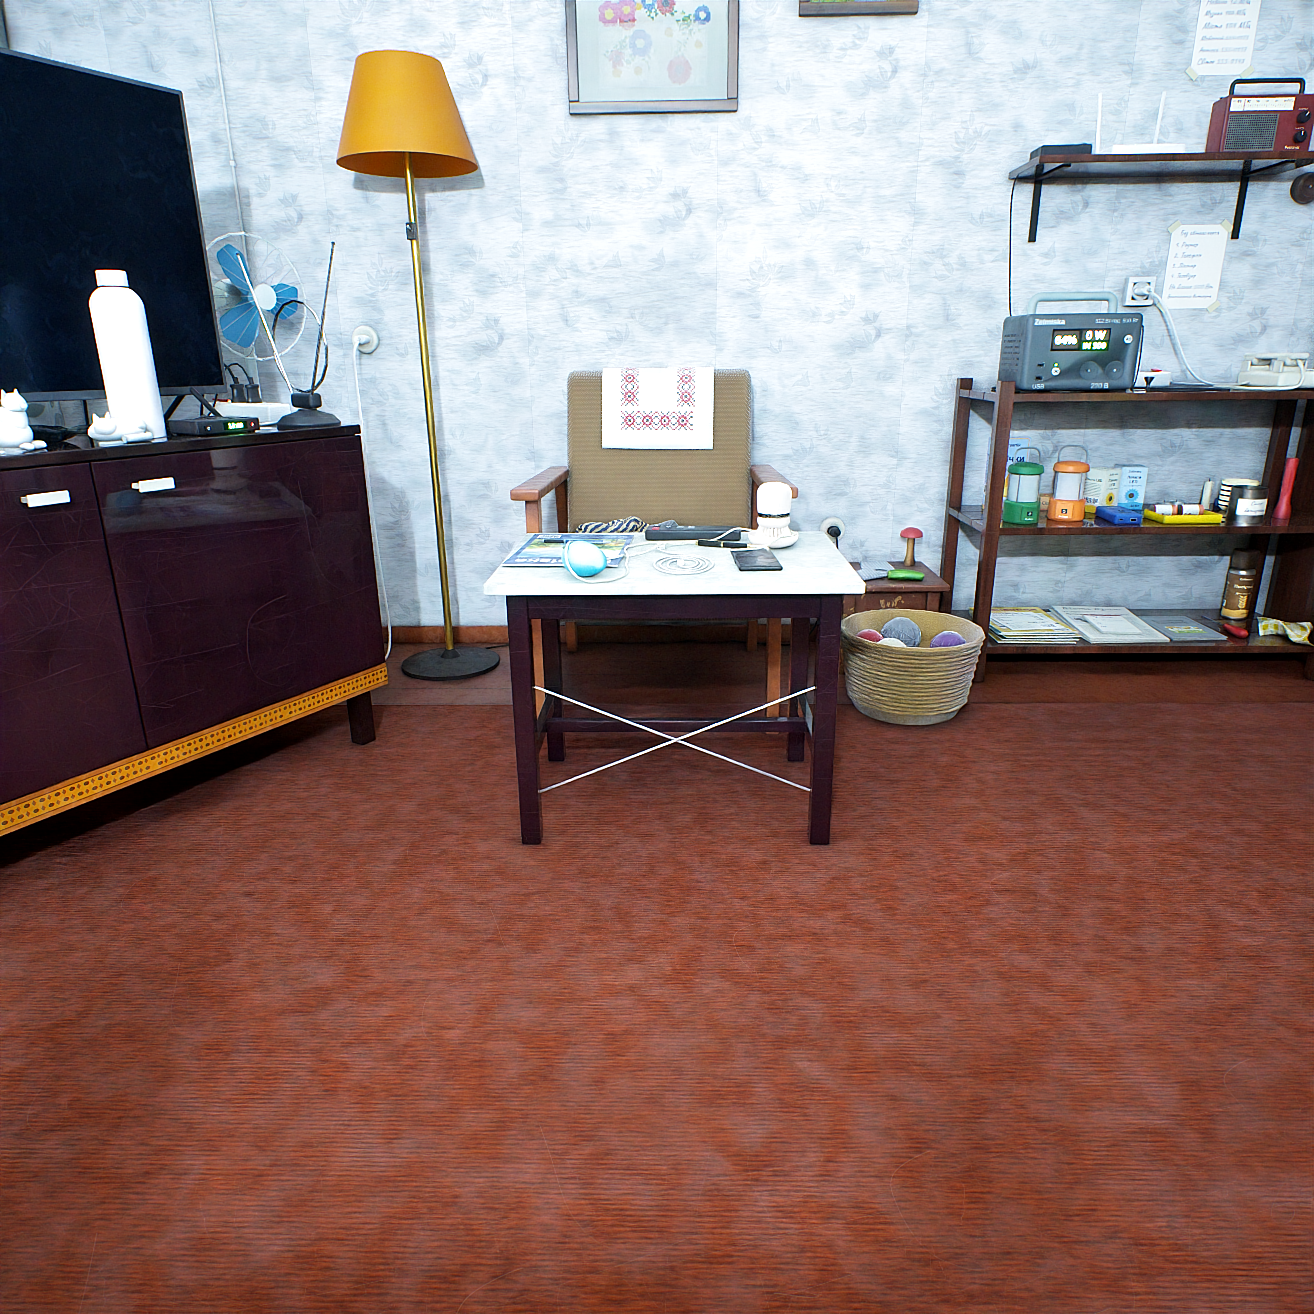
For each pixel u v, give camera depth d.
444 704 2.351
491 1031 1.206
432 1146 1.032
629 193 2.452
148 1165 1.012
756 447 2.654
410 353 2.594
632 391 2.444
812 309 2.532
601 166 2.433
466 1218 0.945
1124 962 1.327
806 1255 0.903
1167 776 1.900
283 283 2.543
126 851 1.657
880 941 1.380
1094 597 2.771
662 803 1.811
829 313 2.535
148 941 1.401
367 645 2.023
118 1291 0.875
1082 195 2.428
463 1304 0.860
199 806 1.820
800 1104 1.083
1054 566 2.744
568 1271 0.890
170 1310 0.857
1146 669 2.546
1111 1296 0.860
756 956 1.349
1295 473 2.389
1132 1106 1.075
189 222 1.800
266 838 1.696
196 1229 0.937
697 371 2.450
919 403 2.605
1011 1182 0.979
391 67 2.082
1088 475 2.521
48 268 1.602
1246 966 1.315
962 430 2.586
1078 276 2.490
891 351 2.562
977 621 2.412
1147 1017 1.218
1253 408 2.588
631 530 2.157
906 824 1.720
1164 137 2.381
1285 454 2.586
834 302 2.525
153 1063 1.158
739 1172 0.995
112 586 1.528
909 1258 0.898
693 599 1.515
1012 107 2.368
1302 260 2.465
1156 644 2.437
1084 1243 0.911
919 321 2.536
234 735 1.775
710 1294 0.866
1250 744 2.048
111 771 1.579
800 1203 0.958
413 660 2.641
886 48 2.333
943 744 2.066
